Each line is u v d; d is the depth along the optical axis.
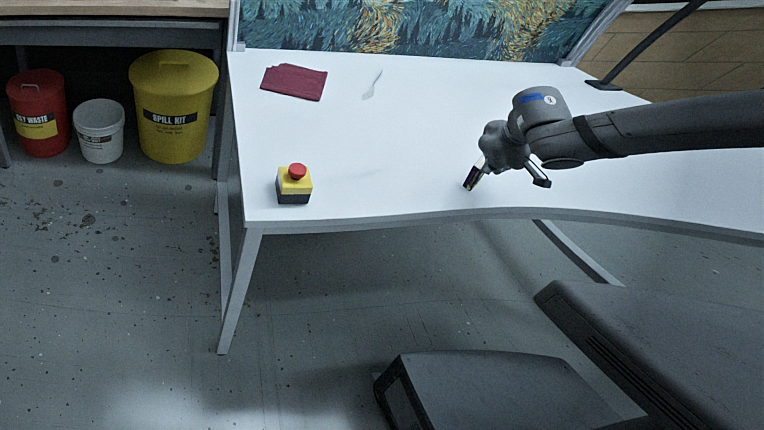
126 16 1.696
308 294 1.566
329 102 1.271
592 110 1.222
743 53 2.299
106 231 1.856
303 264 1.694
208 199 2.024
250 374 1.292
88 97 2.643
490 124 0.820
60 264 1.694
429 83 1.359
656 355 0.578
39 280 1.618
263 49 1.532
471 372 1.021
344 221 0.911
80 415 1.168
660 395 0.568
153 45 1.746
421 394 0.977
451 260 1.630
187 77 2.047
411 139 1.119
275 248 1.774
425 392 0.980
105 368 1.311
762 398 0.564
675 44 2.272
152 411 1.186
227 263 1.476
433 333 1.368
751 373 0.583
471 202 0.908
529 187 0.938
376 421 1.152
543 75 1.412
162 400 1.217
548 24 1.404
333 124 1.184
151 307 1.539
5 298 1.528
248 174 1.030
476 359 1.046
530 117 0.657
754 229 0.880
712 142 0.518
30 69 2.490
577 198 0.910
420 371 1.020
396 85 1.348
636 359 0.578
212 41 1.726
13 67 2.551
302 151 1.095
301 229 0.941
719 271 1.657
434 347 1.327
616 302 0.627
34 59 2.517
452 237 1.734
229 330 1.233
